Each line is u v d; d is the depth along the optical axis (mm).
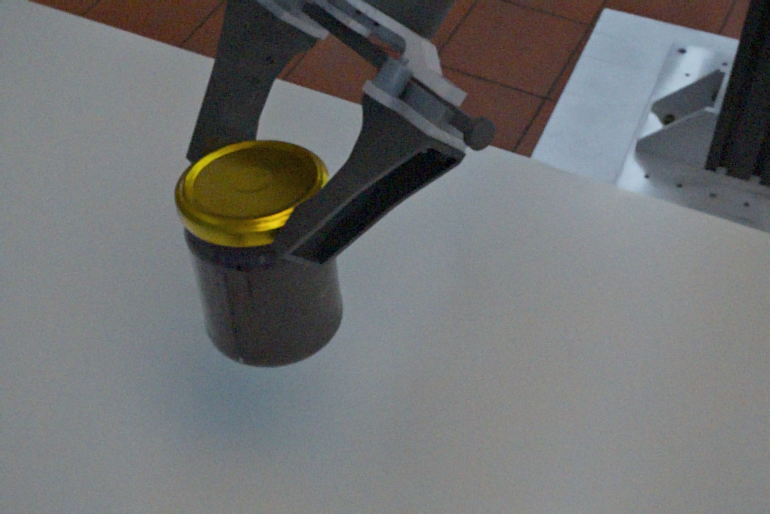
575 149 1056
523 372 611
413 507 562
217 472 578
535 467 574
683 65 1112
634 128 1072
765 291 642
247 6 518
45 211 696
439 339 627
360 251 669
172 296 651
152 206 696
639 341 622
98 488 574
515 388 605
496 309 639
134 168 718
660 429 587
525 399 600
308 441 588
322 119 742
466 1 1955
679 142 1010
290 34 510
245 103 527
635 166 1026
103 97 761
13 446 591
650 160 1030
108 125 744
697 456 576
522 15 1927
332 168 713
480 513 559
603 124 1076
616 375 609
